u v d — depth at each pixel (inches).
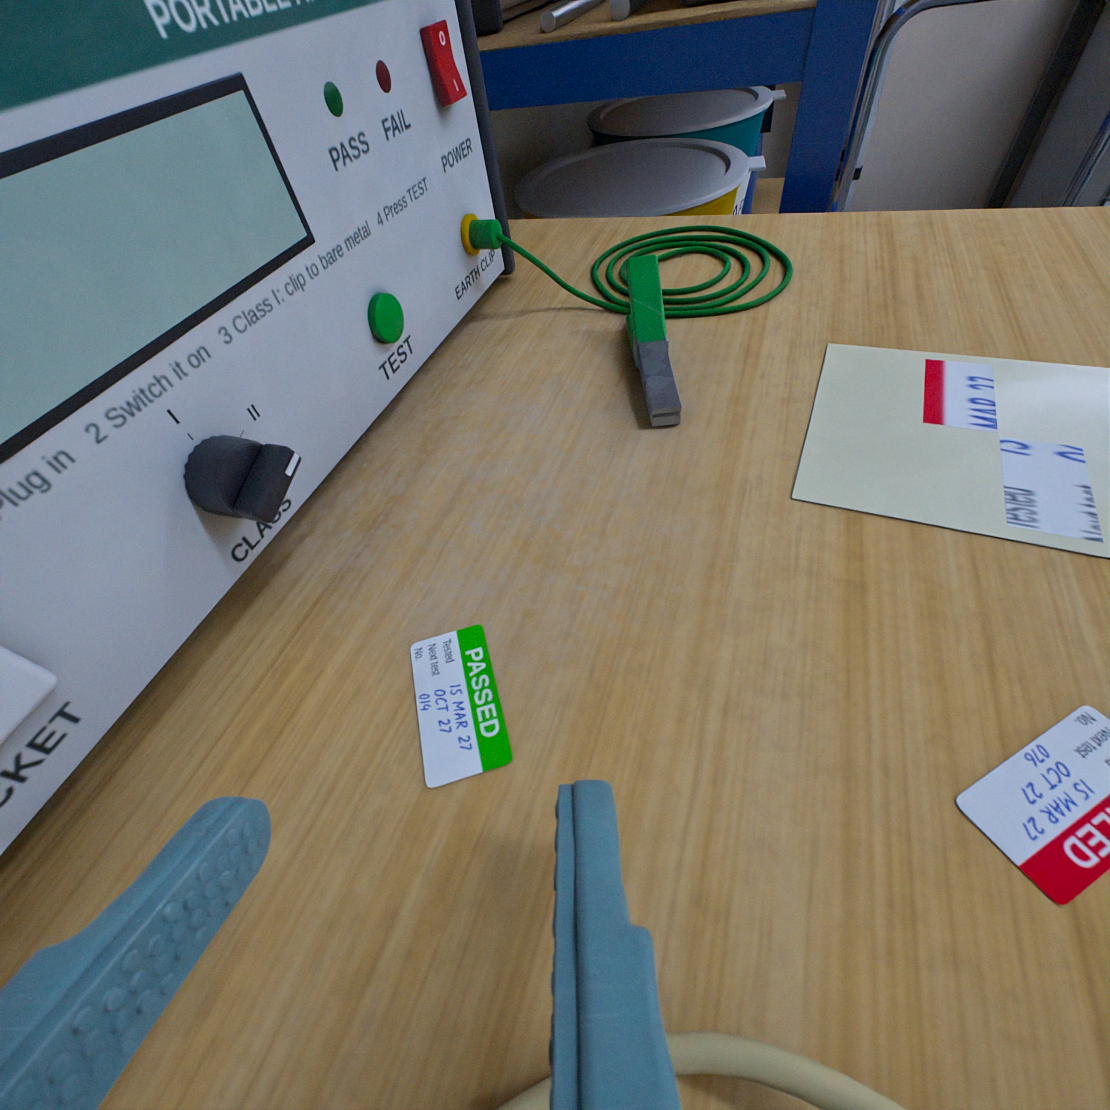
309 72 7.32
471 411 10.50
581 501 8.47
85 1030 2.90
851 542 7.26
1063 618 6.18
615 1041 2.49
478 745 6.10
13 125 4.67
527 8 20.22
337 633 7.42
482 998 4.66
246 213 6.79
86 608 5.91
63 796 6.40
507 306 13.26
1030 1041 4.06
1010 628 6.18
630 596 7.17
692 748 5.79
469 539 8.26
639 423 9.55
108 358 5.64
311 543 8.67
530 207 21.72
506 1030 4.50
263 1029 4.72
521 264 14.81
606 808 4.03
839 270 12.20
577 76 15.23
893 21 32.18
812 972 4.48
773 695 6.04
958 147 62.24
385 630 7.35
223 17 6.14
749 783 5.49
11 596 5.26
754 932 4.70
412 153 9.58
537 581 7.55
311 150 7.58
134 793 6.30
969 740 5.47
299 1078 4.48
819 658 6.26
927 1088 3.97
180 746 6.62
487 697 6.48
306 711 6.70
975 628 6.24
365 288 9.08
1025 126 57.08
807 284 11.98
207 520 7.10
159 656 6.81
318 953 5.03
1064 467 7.58
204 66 6.05
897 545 7.13
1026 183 58.39
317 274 8.07
